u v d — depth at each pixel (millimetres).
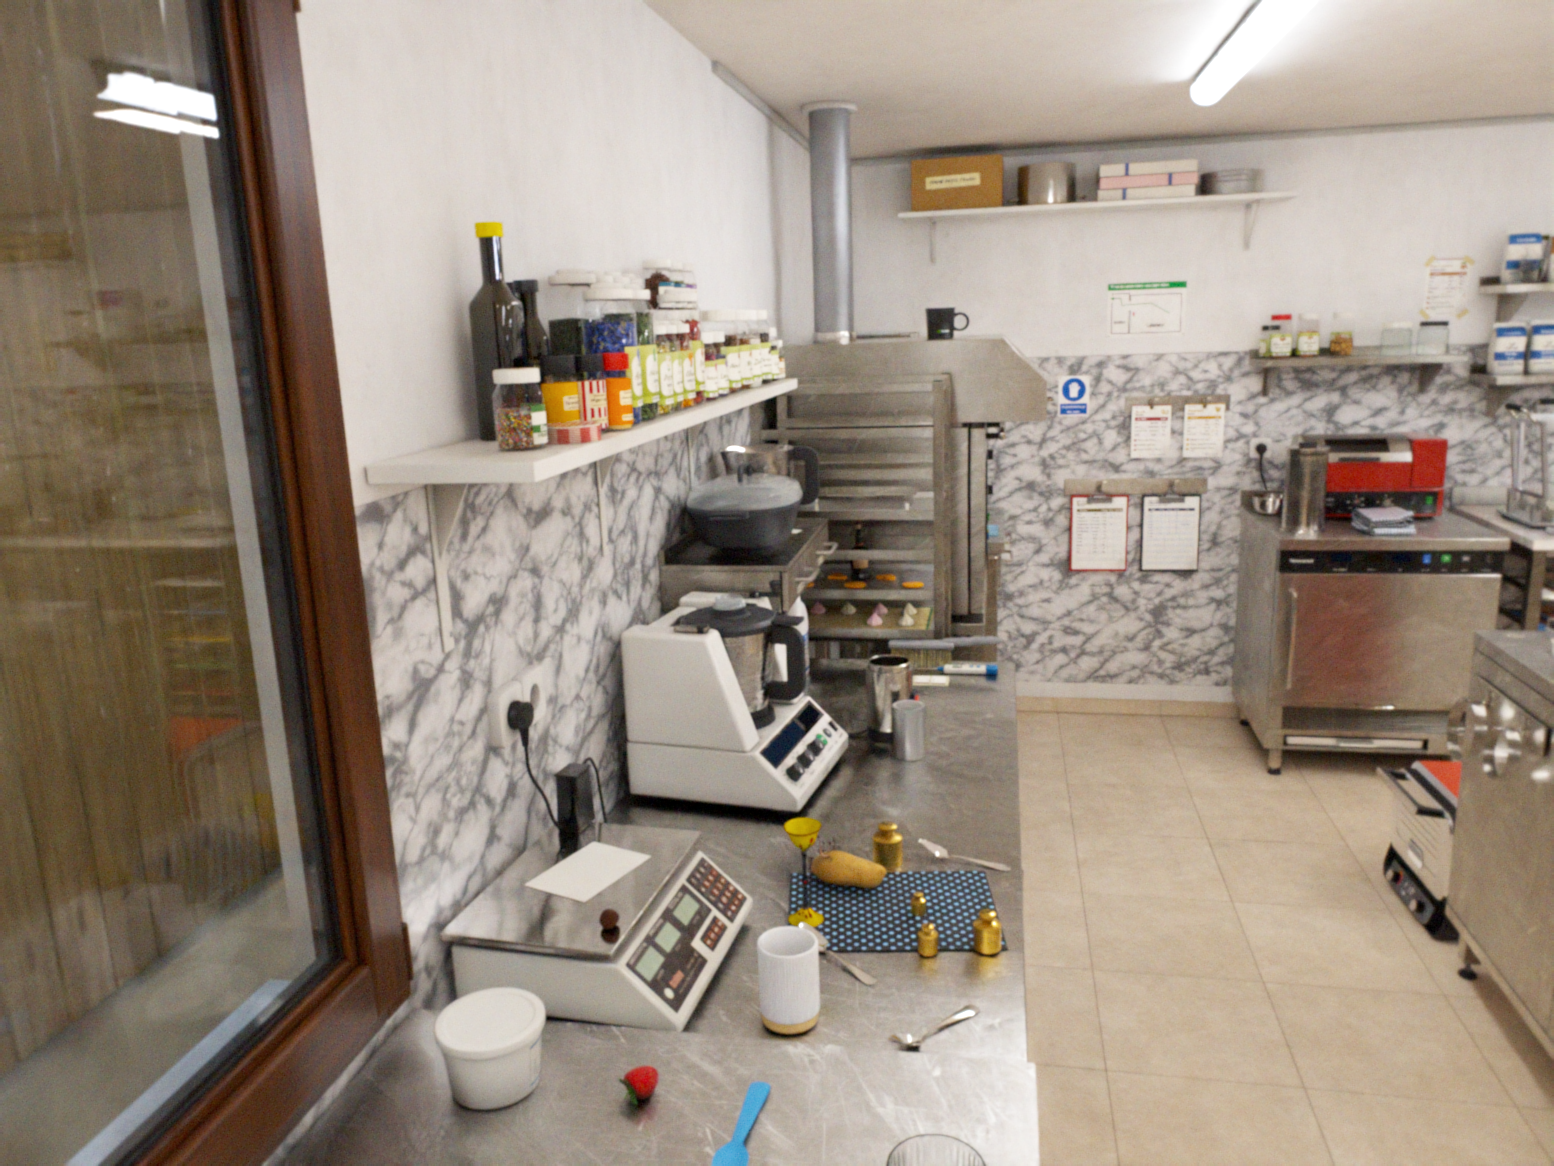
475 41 1550
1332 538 3920
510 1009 1242
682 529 2567
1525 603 3848
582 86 1943
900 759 2274
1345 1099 2499
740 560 2408
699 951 1521
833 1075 1234
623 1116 1182
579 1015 1428
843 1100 1194
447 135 1474
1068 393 4667
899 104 3459
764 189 3423
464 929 1450
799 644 2116
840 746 2258
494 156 1610
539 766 1781
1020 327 4650
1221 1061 2639
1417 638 3946
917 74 3040
